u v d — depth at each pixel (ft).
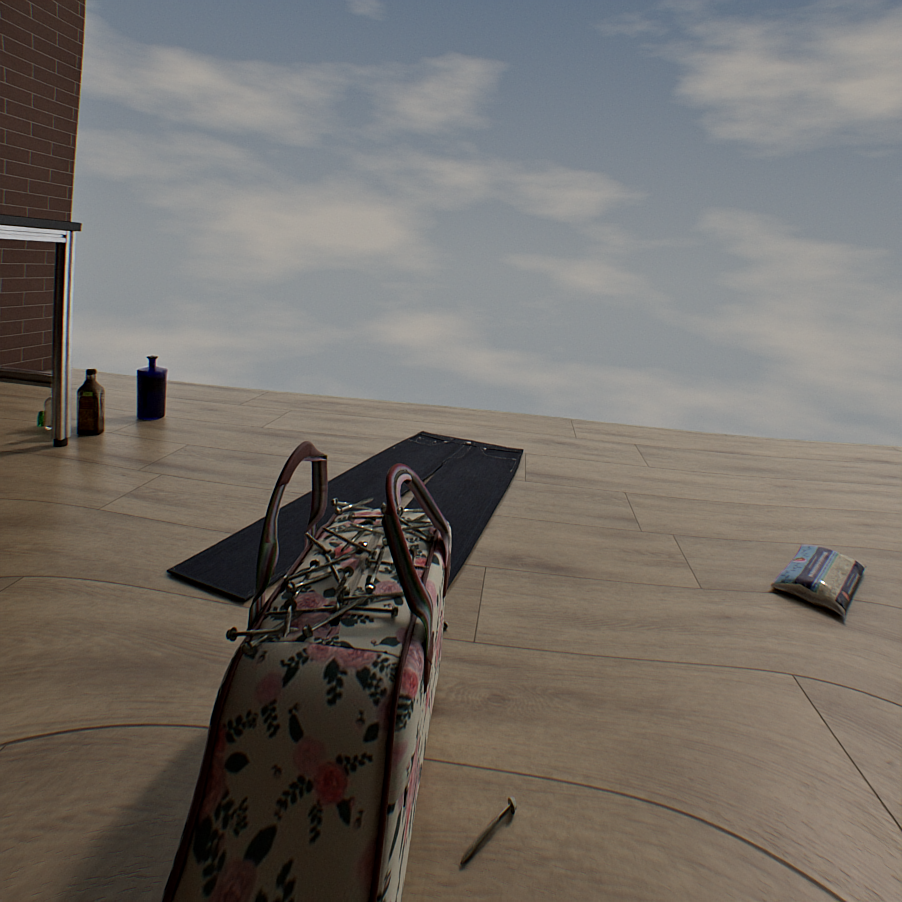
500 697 2.595
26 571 3.304
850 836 2.233
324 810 1.439
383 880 1.448
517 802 2.070
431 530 2.437
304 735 1.456
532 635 3.106
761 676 2.821
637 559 4.061
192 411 6.931
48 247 8.119
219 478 4.956
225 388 8.225
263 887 1.438
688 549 4.257
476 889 1.856
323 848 1.435
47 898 1.969
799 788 2.306
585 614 3.340
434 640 2.035
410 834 1.823
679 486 5.593
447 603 3.365
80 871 1.990
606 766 2.239
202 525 4.058
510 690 2.648
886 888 2.158
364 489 4.899
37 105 7.721
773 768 2.346
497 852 1.930
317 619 1.743
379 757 1.452
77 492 4.338
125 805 2.092
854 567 3.834
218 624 2.945
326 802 1.439
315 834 1.437
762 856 2.083
